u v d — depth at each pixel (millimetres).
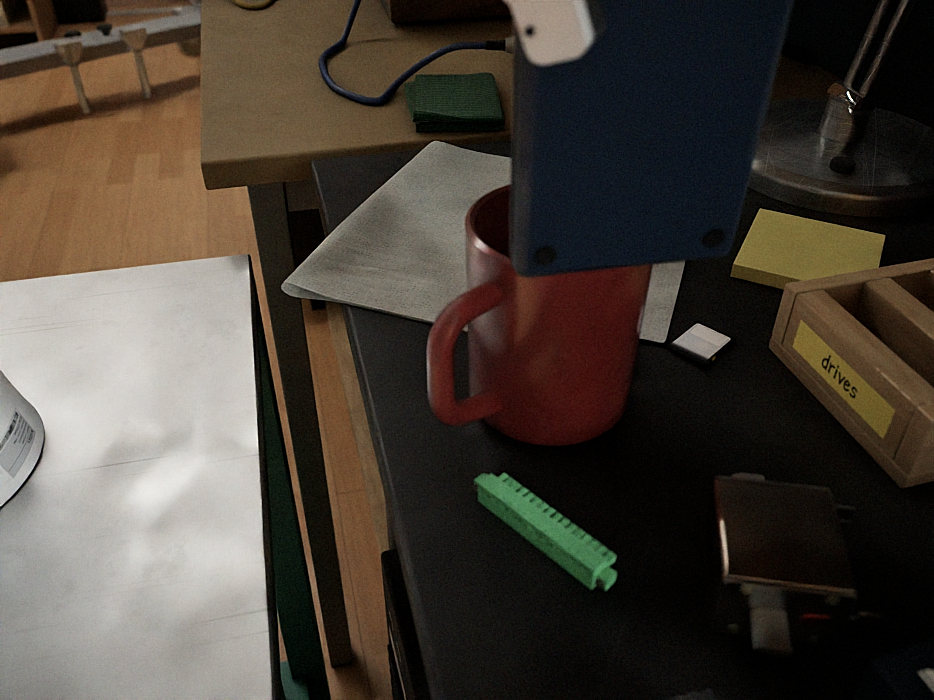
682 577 322
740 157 271
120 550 422
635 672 290
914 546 334
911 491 358
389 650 767
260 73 786
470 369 384
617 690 285
